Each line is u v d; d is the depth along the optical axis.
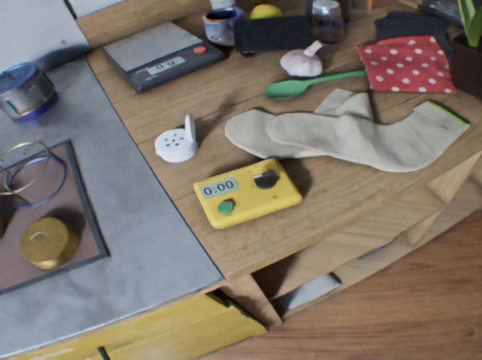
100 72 0.609
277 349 1.014
